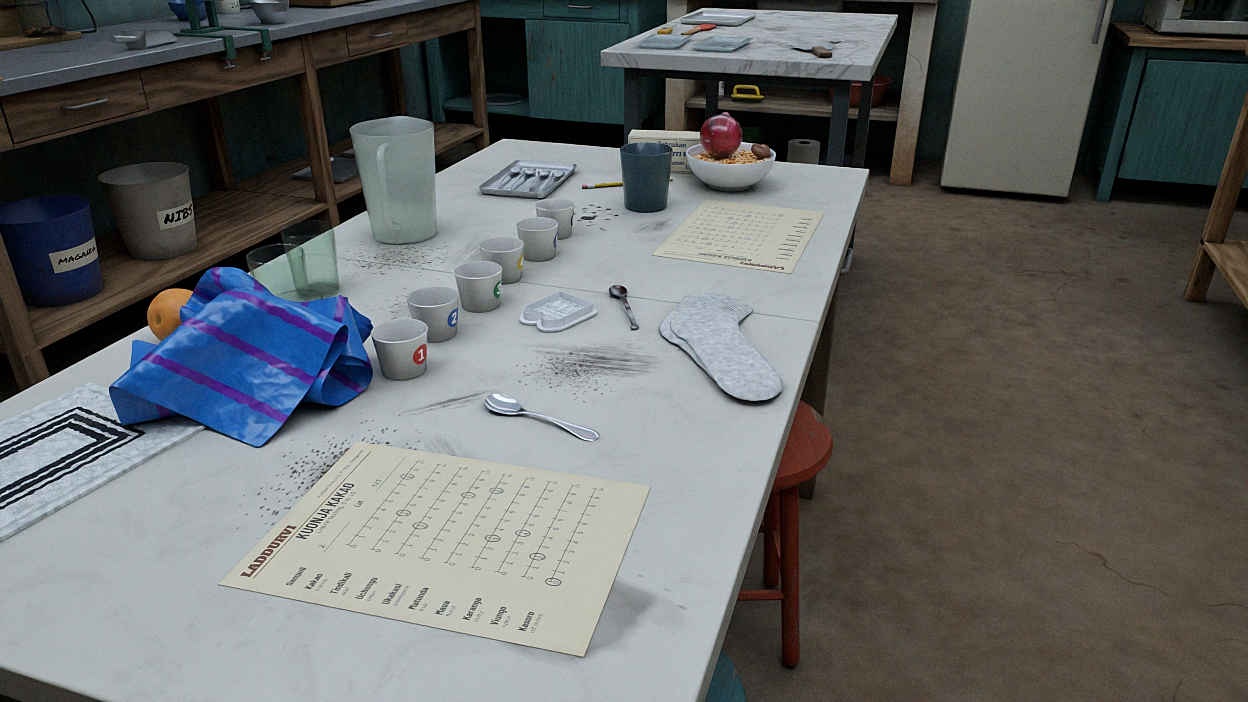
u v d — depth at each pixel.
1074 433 2.284
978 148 3.999
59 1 2.771
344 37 3.271
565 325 1.094
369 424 0.895
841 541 1.900
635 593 0.677
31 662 0.616
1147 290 3.120
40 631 0.642
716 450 0.853
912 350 2.705
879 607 1.723
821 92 4.675
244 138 3.615
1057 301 3.035
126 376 0.839
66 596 0.674
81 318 2.400
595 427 0.890
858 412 2.378
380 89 4.462
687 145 1.688
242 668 0.611
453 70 5.014
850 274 3.253
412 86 4.735
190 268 2.726
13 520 0.750
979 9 3.756
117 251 2.857
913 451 2.210
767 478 0.813
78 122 2.290
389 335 1.001
